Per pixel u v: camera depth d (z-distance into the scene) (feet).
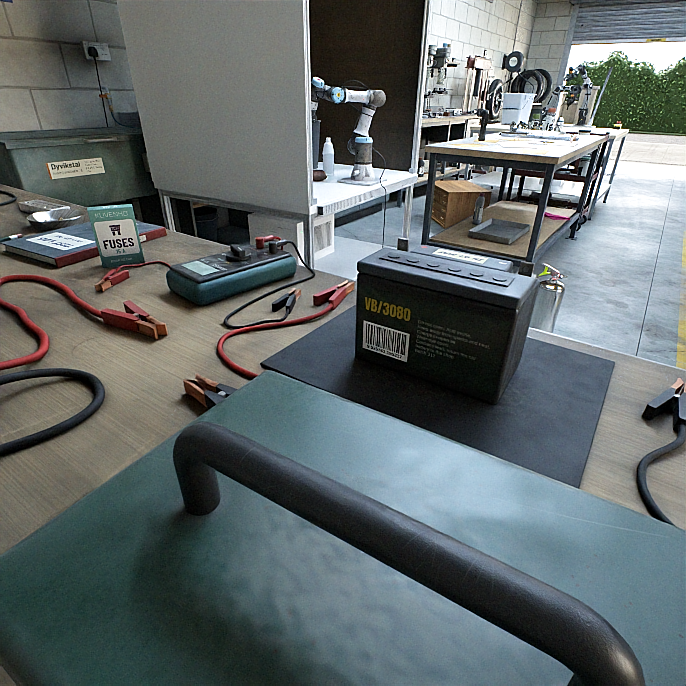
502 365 1.210
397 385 1.360
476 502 0.501
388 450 0.571
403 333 1.341
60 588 0.406
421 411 1.252
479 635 0.378
